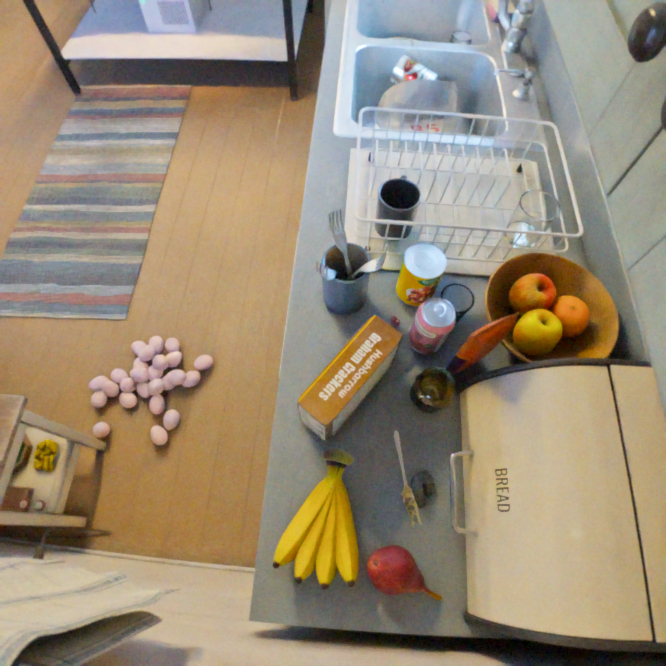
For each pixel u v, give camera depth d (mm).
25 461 1356
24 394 1674
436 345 724
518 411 598
